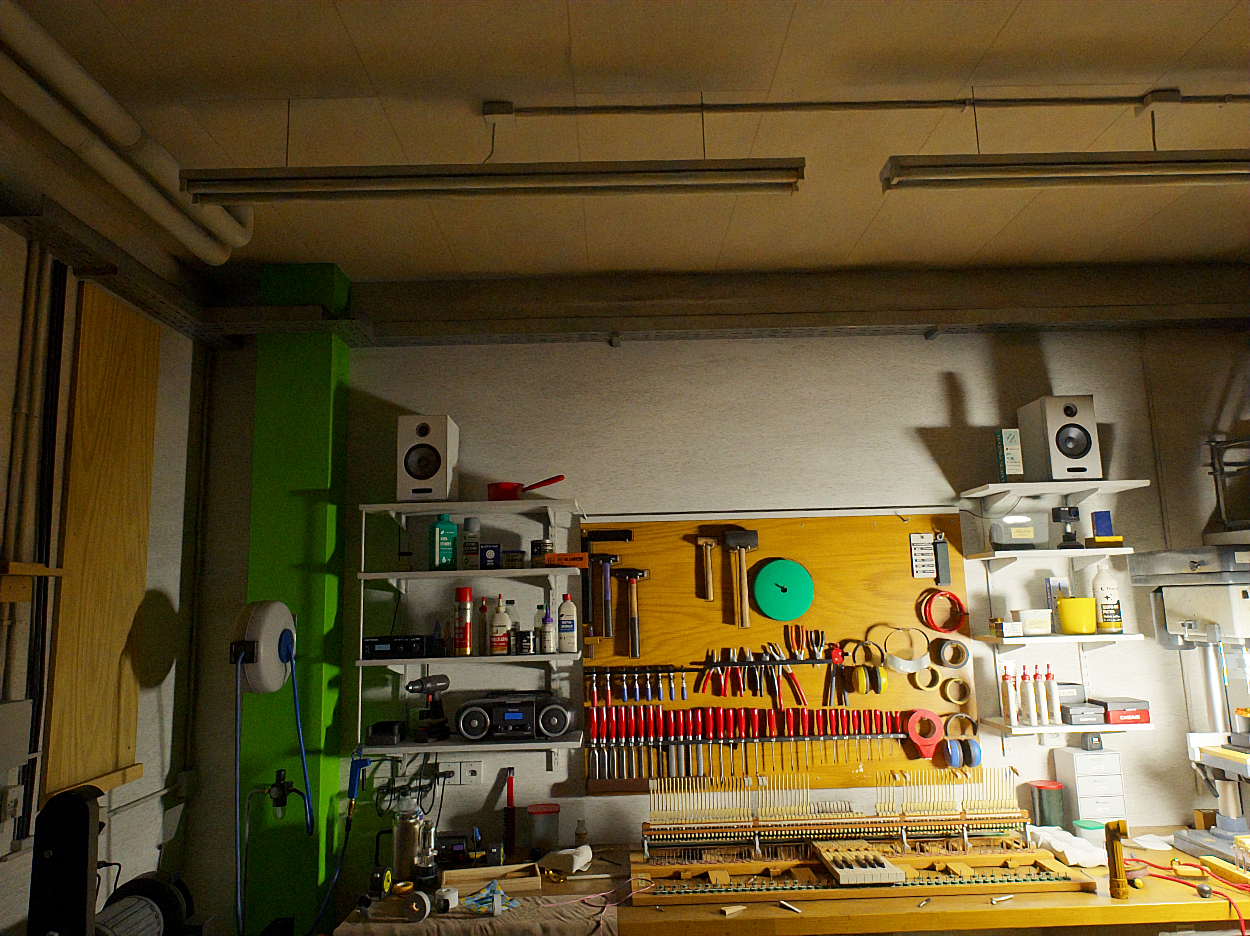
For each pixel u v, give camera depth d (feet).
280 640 9.014
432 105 7.225
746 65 6.802
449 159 8.109
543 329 10.601
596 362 10.983
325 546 9.912
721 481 10.761
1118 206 9.519
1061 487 9.935
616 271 10.989
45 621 7.554
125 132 6.670
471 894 8.404
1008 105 7.376
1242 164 6.937
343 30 6.255
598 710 10.157
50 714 7.624
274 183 6.795
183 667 10.087
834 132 7.826
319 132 7.586
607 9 6.112
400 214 9.219
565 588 10.523
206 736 10.188
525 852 9.795
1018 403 10.975
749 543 10.359
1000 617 10.541
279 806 9.250
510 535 10.617
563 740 9.503
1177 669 10.471
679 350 11.024
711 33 6.404
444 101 7.173
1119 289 11.239
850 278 11.211
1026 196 9.213
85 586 8.153
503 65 6.715
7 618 7.094
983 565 10.640
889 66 6.867
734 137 7.863
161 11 6.004
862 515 10.660
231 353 10.935
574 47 6.521
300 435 10.115
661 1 6.046
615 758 10.073
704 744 10.190
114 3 5.912
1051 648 10.490
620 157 8.161
